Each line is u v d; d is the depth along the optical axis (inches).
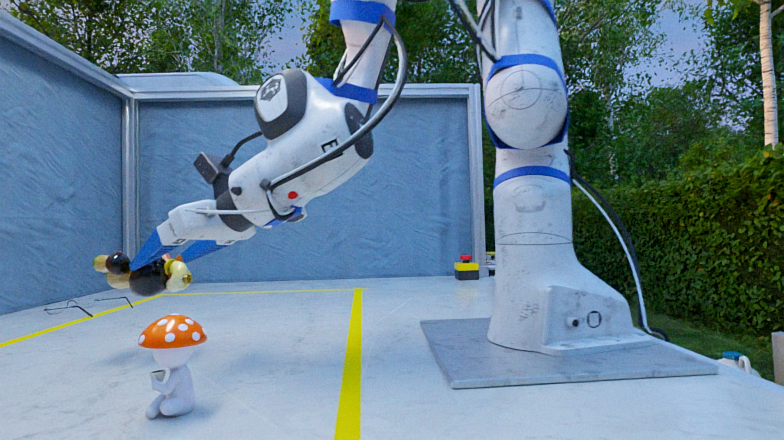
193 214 20.59
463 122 62.36
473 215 60.34
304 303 41.13
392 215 61.49
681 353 21.00
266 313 36.53
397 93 19.04
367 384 19.26
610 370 18.93
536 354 21.68
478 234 60.55
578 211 211.86
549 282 22.37
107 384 19.90
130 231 57.57
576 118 477.04
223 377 20.57
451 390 18.26
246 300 43.67
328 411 16.46
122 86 55.89
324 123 19.27
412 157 61.78
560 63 22.60
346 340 27.04
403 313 35.15
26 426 15.69
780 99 519.83
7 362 23.82
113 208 56.09
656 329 25.99
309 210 60.78
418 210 61.67
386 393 18.14
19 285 40.79
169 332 15.83
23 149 41.59
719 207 125.91
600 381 18.69
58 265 45.98
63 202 46.81
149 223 59.38
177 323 16.25
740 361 78.66
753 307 114.35
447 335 26.09
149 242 21.42
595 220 194.36
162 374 16.46
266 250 60.30
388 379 19.83
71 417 16.37
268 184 19.37
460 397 17.48
